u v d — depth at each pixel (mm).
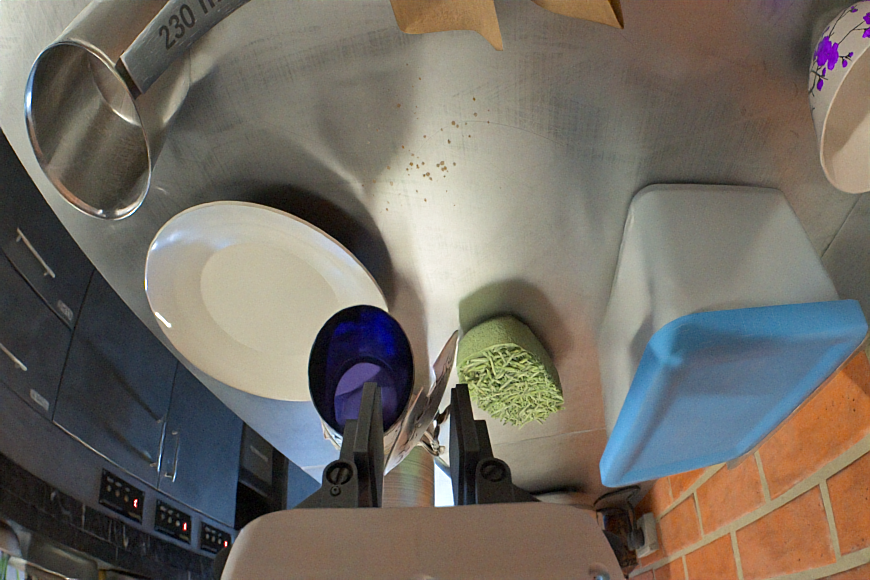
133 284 186
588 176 233
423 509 93
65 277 509
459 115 186
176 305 202
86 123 85
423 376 374
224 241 187
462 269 275
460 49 160
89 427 602
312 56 140
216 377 265
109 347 703
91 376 621
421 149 196
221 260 199
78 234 133
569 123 203
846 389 323
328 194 200
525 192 234
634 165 231
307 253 215
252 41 122
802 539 396
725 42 172
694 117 208
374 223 226
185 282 195
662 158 230
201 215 158
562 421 517
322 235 197
